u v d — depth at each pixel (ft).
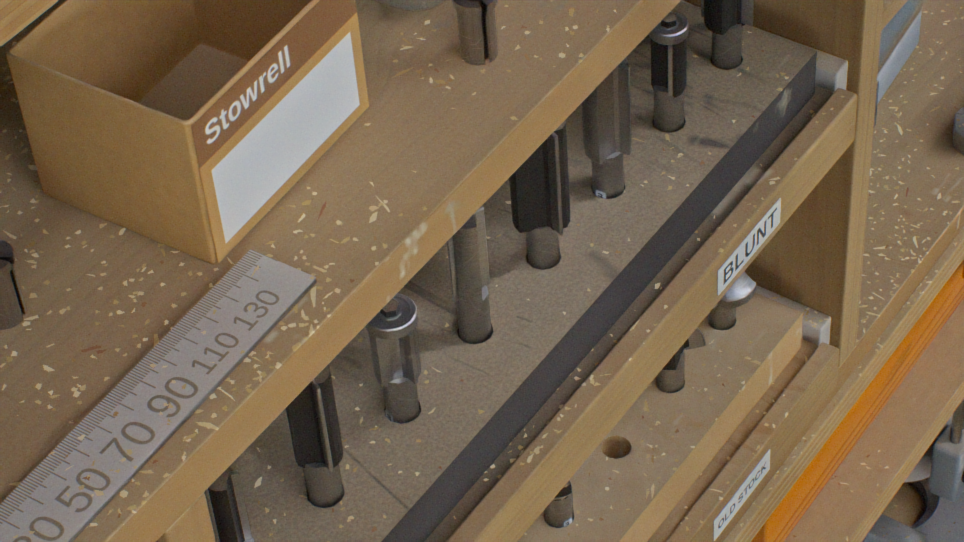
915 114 4.091
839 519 4.139
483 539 2.691
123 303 2.261
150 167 2.237
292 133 2.326
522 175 2.783
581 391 2.833
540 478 2.765
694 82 3.137
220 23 2.492
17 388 2.188
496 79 2.468
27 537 2.046
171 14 2.468
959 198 3.930
